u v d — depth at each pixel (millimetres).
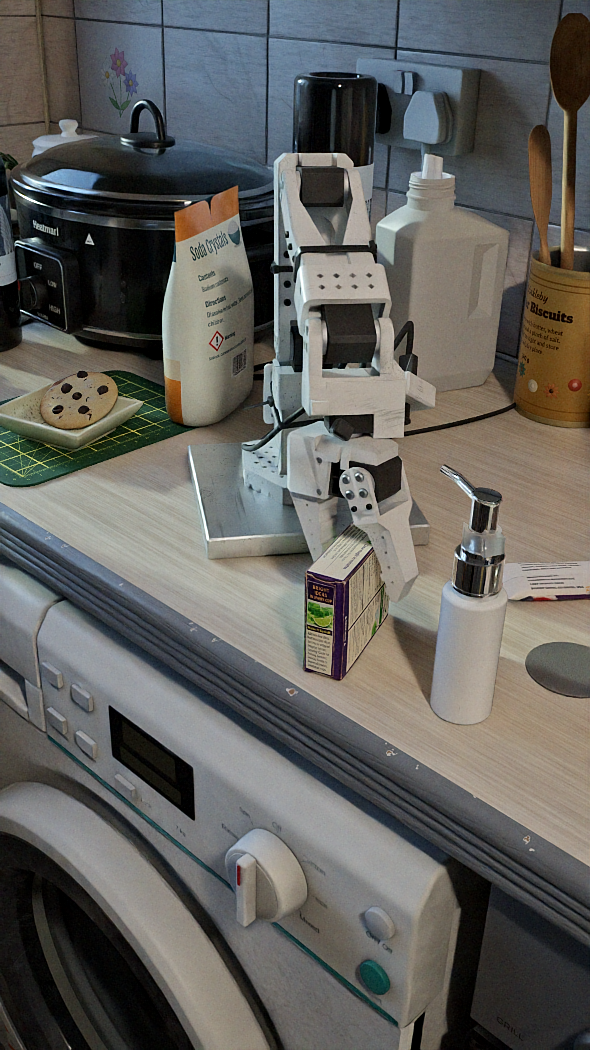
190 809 738
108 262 1089
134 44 1452
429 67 1095
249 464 843
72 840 824
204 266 924
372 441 633
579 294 950
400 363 704
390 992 638
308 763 673
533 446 971
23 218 1163
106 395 966
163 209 1047
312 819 647
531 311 993
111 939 816
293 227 661
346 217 724
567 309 960
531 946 577
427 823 580
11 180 1166
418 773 580
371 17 1165
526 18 1038
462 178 1152
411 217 1001
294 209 669
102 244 1083
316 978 701
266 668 659
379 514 630
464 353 1068
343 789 652
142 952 773
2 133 1604
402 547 646
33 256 1135
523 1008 600
